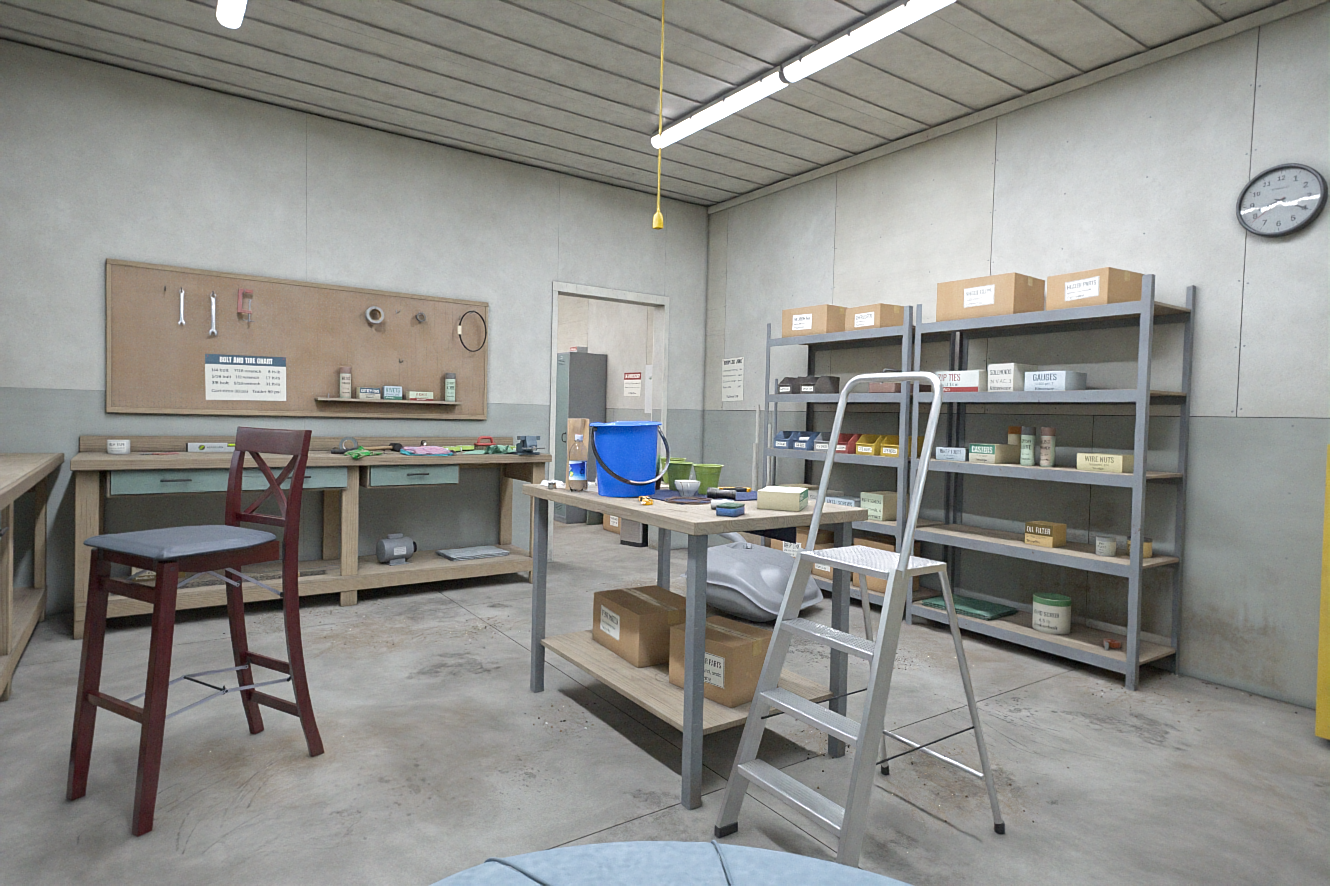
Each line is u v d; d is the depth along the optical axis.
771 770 2.054
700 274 6.527
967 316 4.022
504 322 5.505
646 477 2.730
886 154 4.982
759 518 2.272
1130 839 2.132
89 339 4.141
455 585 4.943
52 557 4.088
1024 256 4.198
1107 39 3.608
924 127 4.672
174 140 4.328
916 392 4.238
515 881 1.145
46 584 4.079
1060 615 3.734
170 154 4.319
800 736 2.736
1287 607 3.244
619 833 2.078
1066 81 4.006
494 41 3.752
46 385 4.046
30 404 4.013
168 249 4.328
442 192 5.210
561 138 5.036
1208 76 3.494
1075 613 3.961
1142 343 3.288
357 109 4.657
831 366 5.368
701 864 1.198
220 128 4.453
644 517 2.342
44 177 4.014
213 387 4.450
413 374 5.113
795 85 4.152
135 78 4.219
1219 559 3.442
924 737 2.760
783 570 4.253
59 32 3.835
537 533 3.073
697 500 2.635
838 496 4.979
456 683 3.178
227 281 4.473
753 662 2.480
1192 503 3.528
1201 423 3.500
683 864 1.196
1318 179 3.134
